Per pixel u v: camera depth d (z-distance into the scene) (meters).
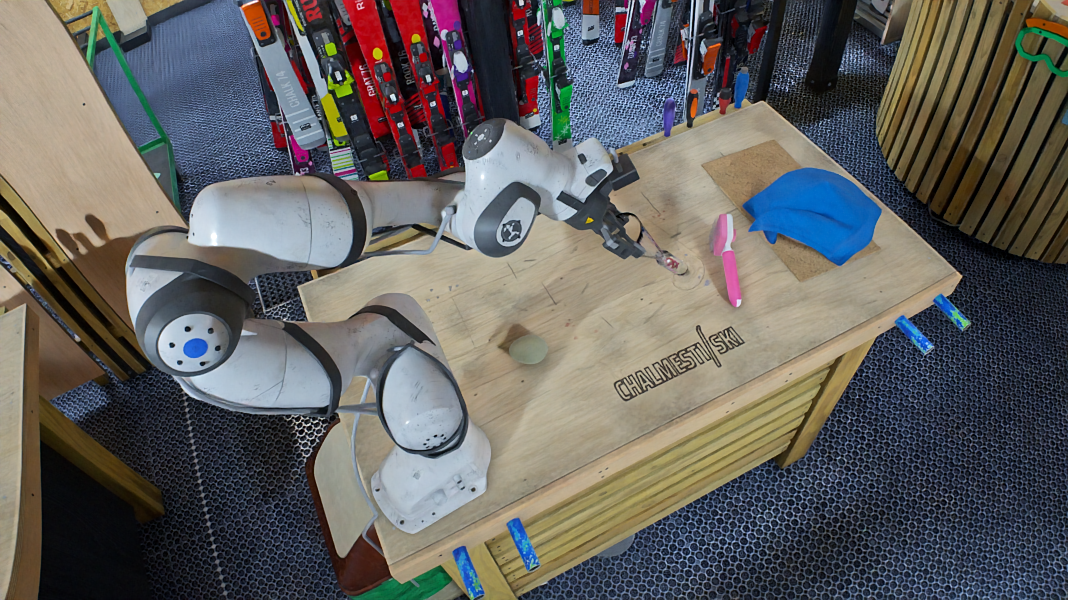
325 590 1.869
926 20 2.220
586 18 3.314
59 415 1.605
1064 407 2.020
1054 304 2.267
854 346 1.345
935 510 1.871
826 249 1.338
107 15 3.811
